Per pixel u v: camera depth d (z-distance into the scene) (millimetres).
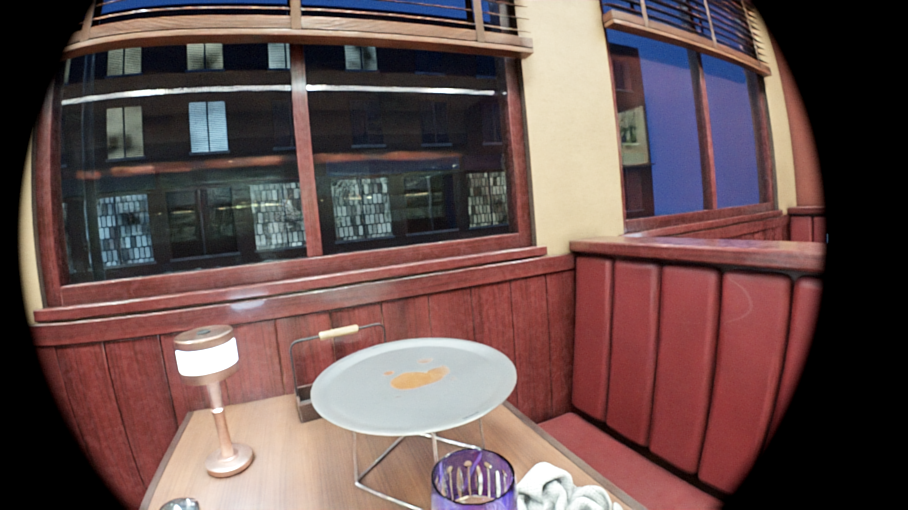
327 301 914
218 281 860
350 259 970
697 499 687
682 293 814
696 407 762
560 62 1164
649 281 906
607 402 1056
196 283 843
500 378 538
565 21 1171
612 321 1033
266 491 536
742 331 672
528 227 1162
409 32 924
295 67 913
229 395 849
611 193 1251
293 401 853
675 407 817
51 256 719
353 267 973
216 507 493
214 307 824
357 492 531
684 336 806
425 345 708
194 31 748
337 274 923
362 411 476
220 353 571
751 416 629
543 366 1159
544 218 1153
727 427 681
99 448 727
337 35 860
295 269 923
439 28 952
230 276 870
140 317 766
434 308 1023
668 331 848
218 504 500
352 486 545
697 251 763
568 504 448
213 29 763
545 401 1167
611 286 1045
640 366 926
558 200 1170
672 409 824
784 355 591
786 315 588
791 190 1806
